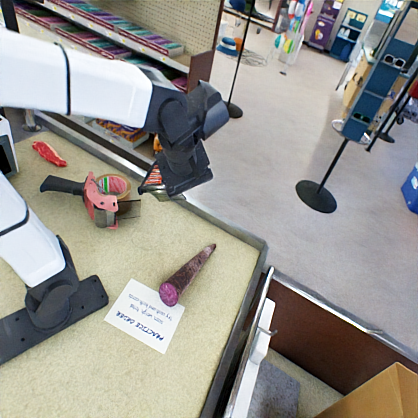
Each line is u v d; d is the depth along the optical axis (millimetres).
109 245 641
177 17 1844
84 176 784
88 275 575
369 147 3898
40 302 437
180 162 449
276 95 4677
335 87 6257
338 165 3336
